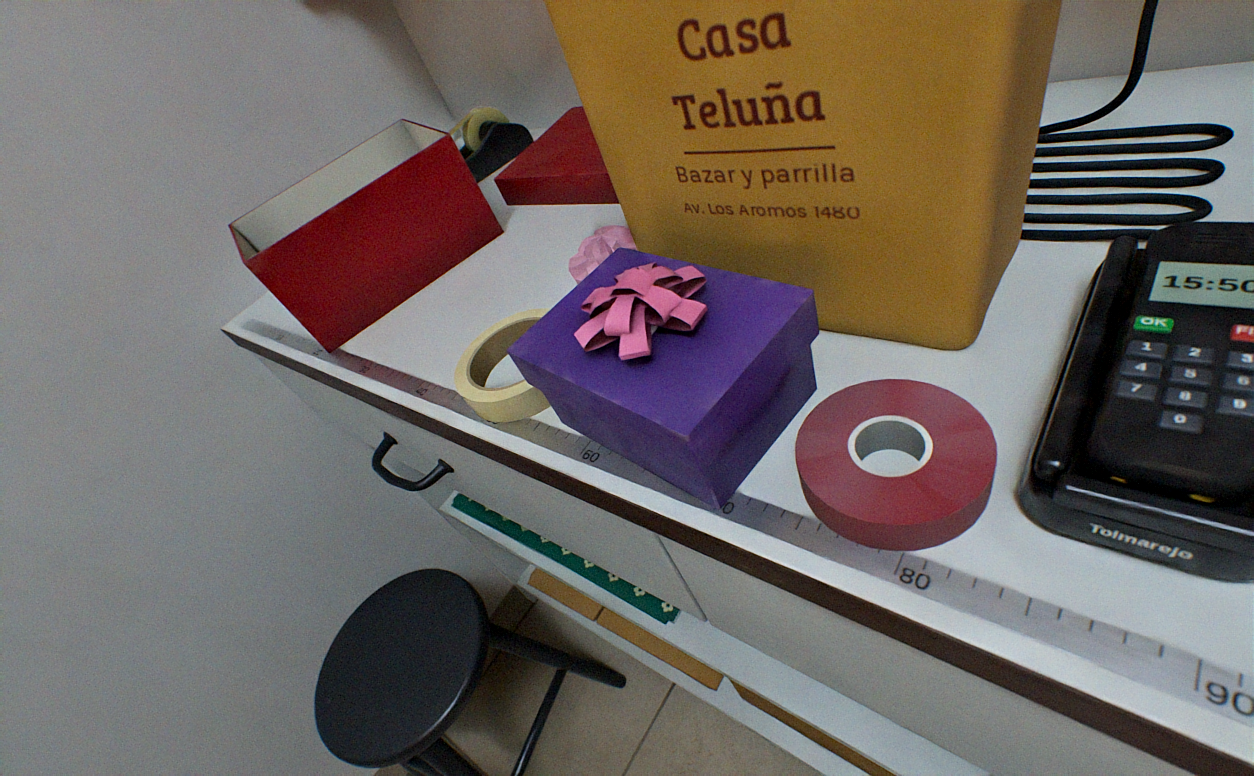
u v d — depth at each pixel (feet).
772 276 1.223
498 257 2.042
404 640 2.935
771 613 1.207
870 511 0.873
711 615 1.496
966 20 0.721
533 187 2.157
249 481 2.771
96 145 2.105
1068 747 0.885
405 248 1.980
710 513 1.063
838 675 1.270
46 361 2.138
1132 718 0.693
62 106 2.021
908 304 1.085
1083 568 0.802
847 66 0.838
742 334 0.981
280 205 2.158
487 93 2.845
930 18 0.742
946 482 0.862
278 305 2.464
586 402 1.080
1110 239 1.154
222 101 2.348
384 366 1.812
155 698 2.689
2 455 2.112
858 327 1.192
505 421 1.427
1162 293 0.867
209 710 2.888
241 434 2.695
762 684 2.313
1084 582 0.791
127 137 2.161
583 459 1.257
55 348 2.148
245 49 2.367
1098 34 1.481
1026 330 1.089
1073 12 1.476
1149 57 1.463
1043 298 1.124
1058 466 0.791
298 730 3.295
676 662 3.452
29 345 2.095
